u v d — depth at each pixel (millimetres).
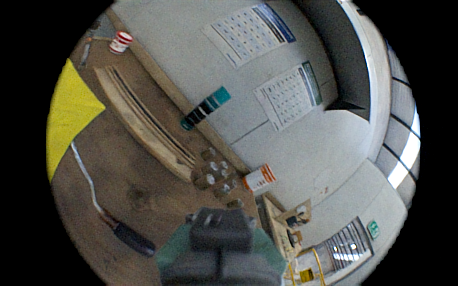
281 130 615
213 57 385
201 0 166
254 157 706
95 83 81
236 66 415
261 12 237
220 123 565
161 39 277
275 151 698
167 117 358
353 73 255
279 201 1100
